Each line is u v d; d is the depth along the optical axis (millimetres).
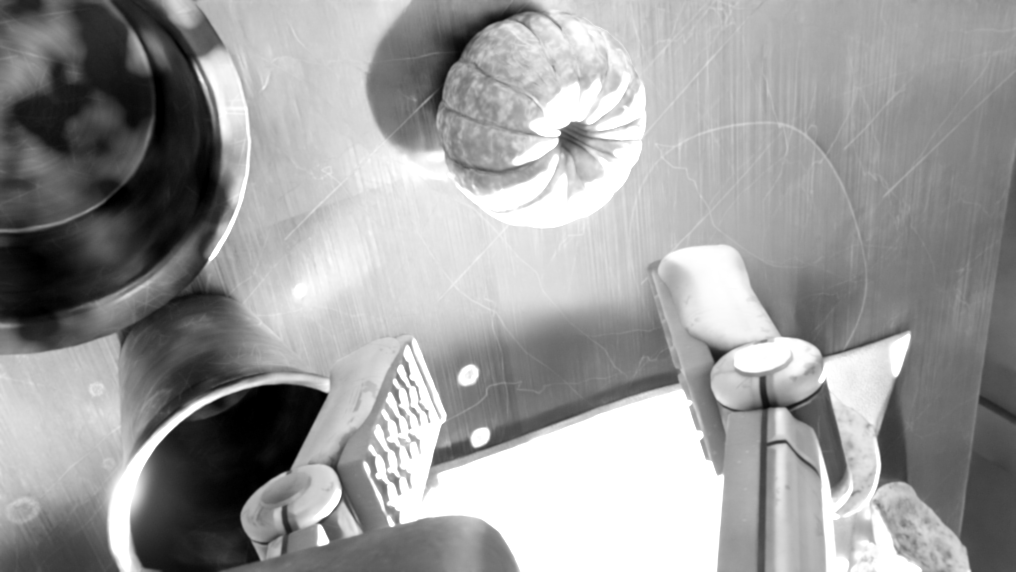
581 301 361
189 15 210
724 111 358
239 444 292
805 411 98
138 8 215
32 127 245
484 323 343
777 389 97
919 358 486
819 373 99
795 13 355
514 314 348
